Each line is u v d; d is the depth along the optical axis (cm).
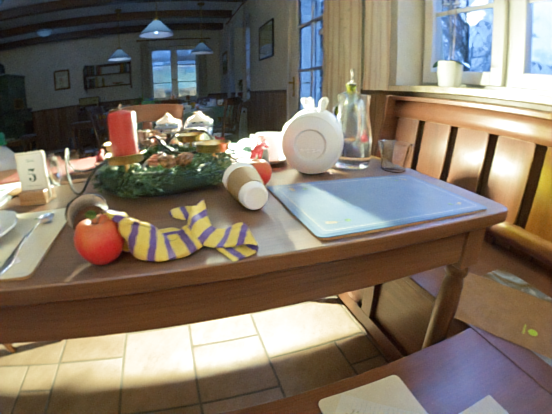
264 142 74.9
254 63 405.5
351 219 46.9
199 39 658.3
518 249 95.9
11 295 28.5
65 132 626.9
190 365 107.5
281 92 316.8
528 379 47.0
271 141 80.8
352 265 48.1
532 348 54.1
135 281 33.2
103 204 42.1
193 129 76.2
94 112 321.9
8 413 73.8
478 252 58.1
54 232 41.6
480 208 51.4
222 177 61.8
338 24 168.5
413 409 45.4
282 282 44.8
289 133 69.7
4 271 30.0
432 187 63.3
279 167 80.8
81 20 432.5
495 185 97.7
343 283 48.8
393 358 100.0
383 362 108.4
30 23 397.0
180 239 39.8
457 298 61.7
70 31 510.1
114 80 628.3
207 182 60.0
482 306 70.0
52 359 101.1
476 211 50.6
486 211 51.4
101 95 629.6
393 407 46.2
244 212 51.1
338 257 41.3
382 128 150.6
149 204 54.7
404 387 50.1
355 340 120.6
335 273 47.5
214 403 92.2
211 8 492.5
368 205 52.7
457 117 111.9
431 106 125.0
